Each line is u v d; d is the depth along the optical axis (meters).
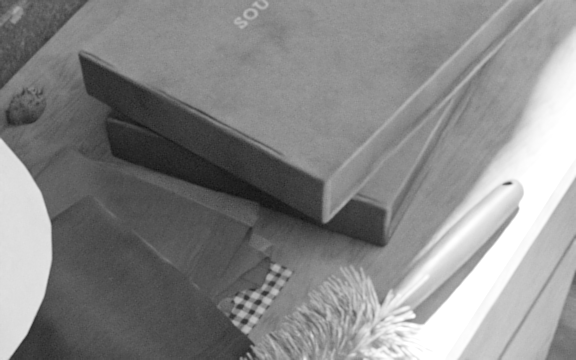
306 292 0.762
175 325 0.734
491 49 0.799
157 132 0.817
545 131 0.806
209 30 0.809
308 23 0.794
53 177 0.830
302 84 0.759
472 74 0.791
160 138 0.818
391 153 0.760
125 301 0.748
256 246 0.780
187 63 0.793
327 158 0.715
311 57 0.773
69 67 0.946
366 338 0.673
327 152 0.718
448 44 0.755
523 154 0.798
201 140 0.778
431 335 0.672
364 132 0.722
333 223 0.781
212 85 0.775
